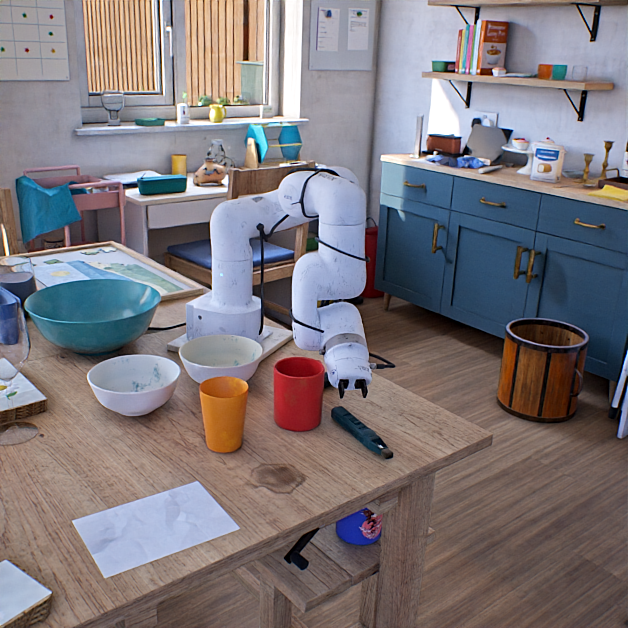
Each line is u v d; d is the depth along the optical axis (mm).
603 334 2903
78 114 3169
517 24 3397
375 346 3470
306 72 3853
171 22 3539
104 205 2851
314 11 3763
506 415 2862
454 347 3492
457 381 3138
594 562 2055
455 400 2969
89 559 876
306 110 3925
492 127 3503
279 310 3363
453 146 3645
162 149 3465
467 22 3526
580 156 3278
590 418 2863
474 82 3647
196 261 3071
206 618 1807
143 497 998
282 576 1299
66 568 860
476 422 2800
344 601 1878
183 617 1807
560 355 2716
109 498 993
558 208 2942
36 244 3211
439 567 2013
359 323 1274
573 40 3198
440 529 2172
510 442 2667
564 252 2960
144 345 1487
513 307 3210
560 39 3245
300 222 1448
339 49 3934
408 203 3582
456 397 2994
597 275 2874
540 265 3060
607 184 2950
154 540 913
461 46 3455
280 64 3944
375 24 4048
